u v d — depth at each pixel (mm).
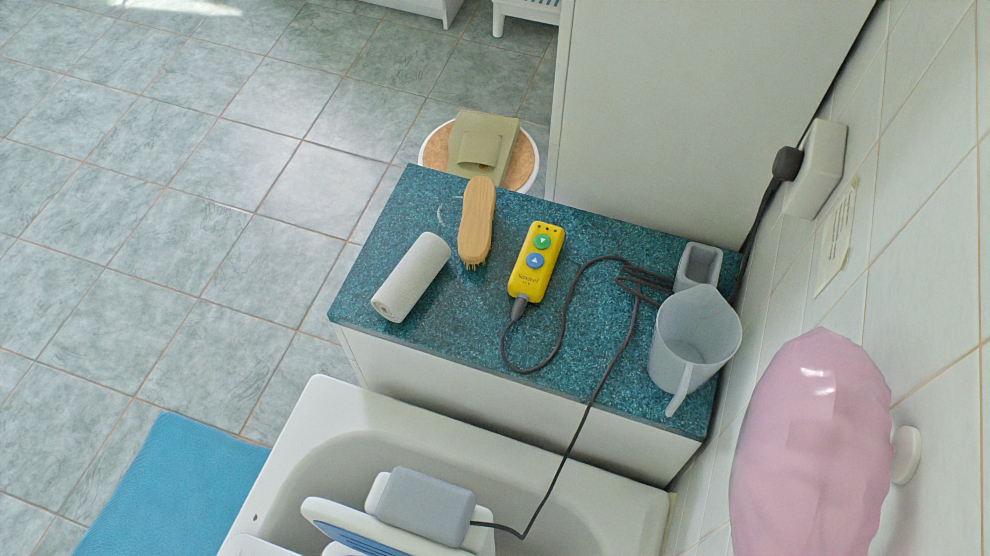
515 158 1712
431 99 2441
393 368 1200
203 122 2392
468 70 2516
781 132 957
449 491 875
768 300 902
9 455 1788
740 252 1249
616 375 1035
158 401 1862
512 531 908
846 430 389
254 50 2580
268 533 1145
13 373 1908
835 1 777
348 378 1893
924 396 407
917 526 371
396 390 1302
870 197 614
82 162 2304
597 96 1018
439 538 848
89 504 1722
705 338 1066
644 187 1151
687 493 1062
